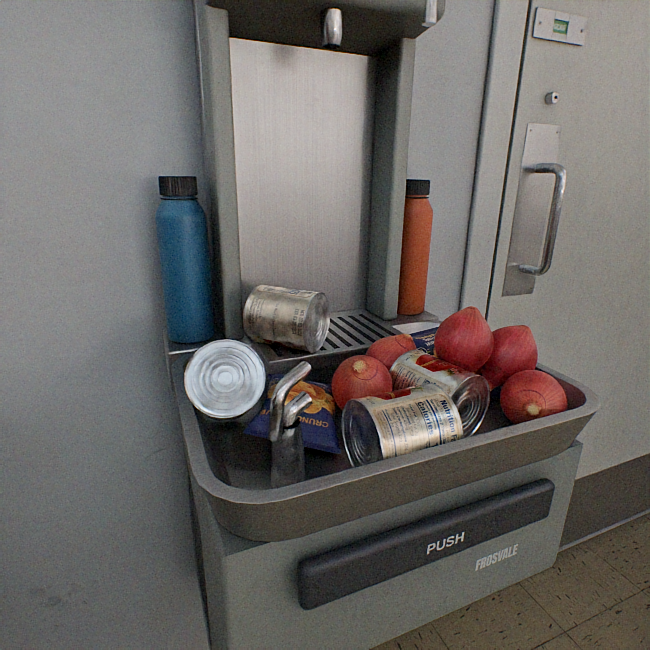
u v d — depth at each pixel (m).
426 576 0.466
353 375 0.470
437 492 0.415
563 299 1.011
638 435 1.334
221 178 0.555
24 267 0.581
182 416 0.434
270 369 0.633
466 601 0.511
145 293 0.652
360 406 0.408
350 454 0.441
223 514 0.346
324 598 0.382
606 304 1.080
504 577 0.529
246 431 0.434
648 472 1.430
